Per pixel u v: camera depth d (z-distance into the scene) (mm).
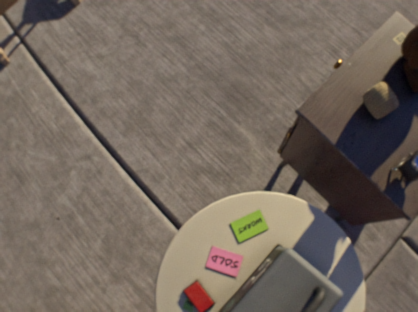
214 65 1518
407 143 799
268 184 1373
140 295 1240
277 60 1532
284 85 1497
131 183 1365
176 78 1497
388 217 867
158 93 1475
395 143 798
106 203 1337
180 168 1384
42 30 1569
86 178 1363
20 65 1511
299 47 1554
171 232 1312
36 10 1607
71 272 1254
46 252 1271
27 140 1404
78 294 1230
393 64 861
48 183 1353
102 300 1228
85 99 1462
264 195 780
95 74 1498
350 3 1640
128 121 1436
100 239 1296
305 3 1629
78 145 1402
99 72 1501
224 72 1509
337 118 813
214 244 747
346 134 802
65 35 1559
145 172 1376
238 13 1602
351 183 903
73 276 1250
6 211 1312
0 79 1489
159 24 1577
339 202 1094
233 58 1530
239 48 1545
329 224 763
